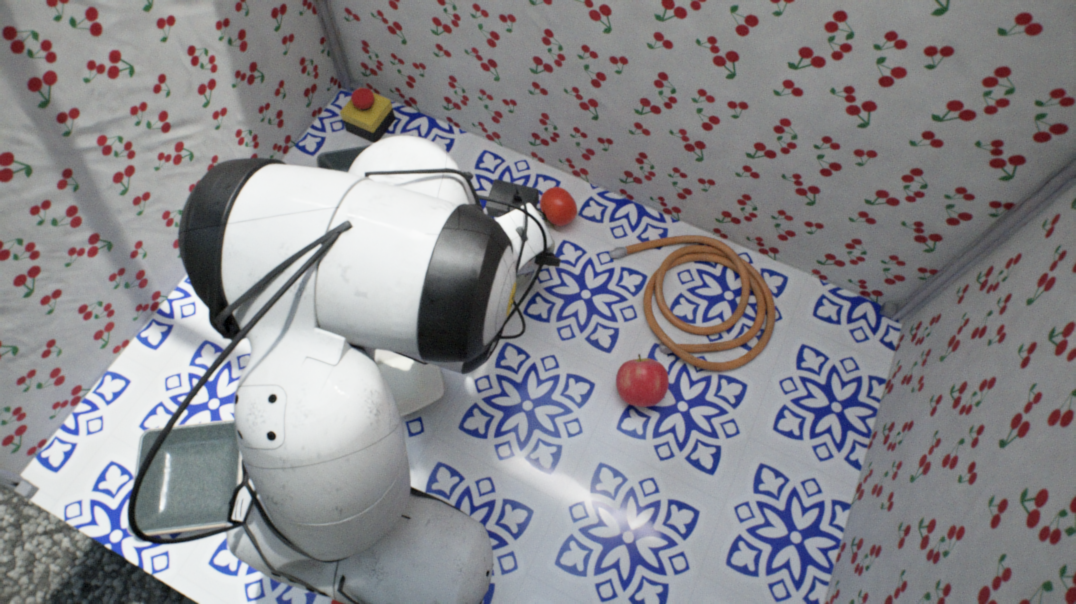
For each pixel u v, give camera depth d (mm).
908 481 854
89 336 1007
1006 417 702
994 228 890
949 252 980
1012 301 799
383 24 1145
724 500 1001
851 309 1144
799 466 1025
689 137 1031
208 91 1020
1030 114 755
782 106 903
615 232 1201
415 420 1045
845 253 1084
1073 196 770
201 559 952
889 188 933
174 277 1122
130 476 1000
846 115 868
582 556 963
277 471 419
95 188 909
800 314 1138
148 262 1054
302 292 411
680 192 1148
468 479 1007
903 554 785
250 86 1098
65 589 1636
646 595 942
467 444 1030
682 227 1209
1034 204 825
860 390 1081
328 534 484
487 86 1153
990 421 729
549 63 1038
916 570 741
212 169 434
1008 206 868
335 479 431
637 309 1136
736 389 1077
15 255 842
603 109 1067
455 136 1289
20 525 1697
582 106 1084
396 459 481
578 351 1101
